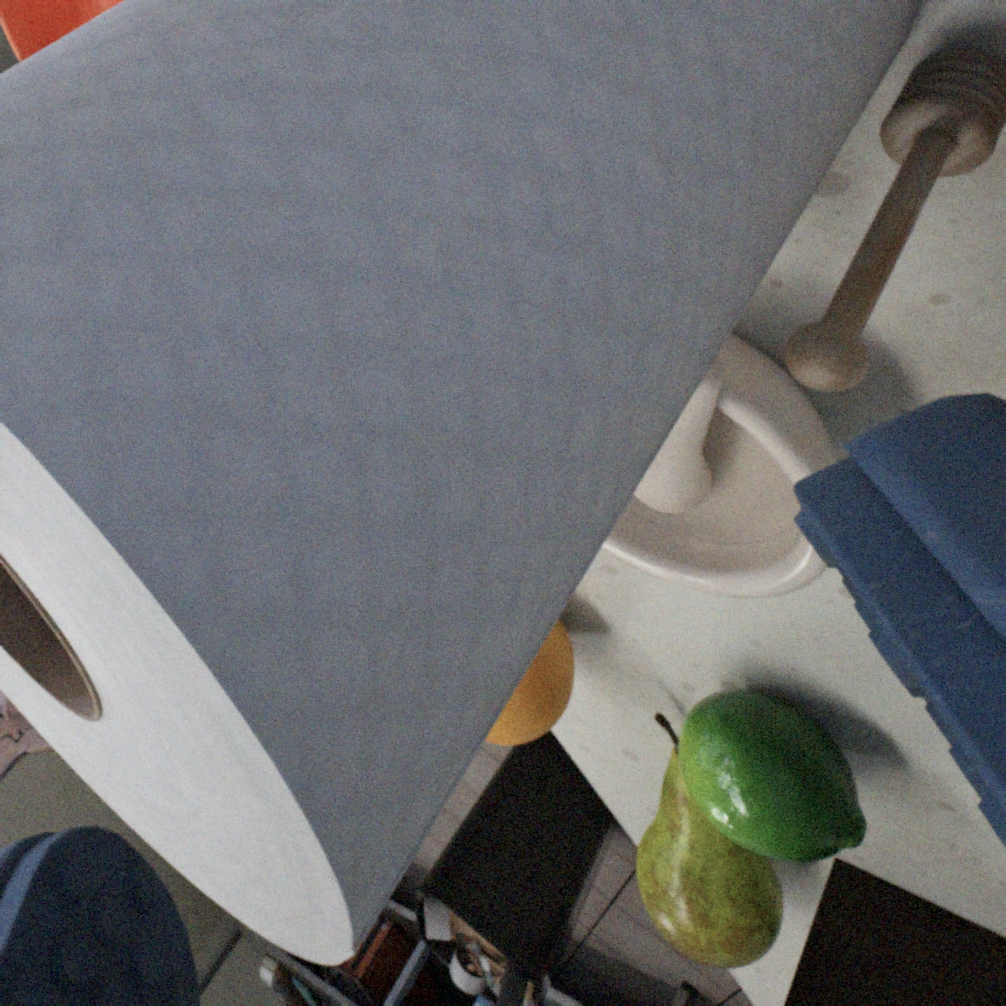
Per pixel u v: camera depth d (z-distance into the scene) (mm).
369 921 104
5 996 58
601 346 121
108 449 88
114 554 85
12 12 406
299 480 93
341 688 91
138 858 72
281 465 93
